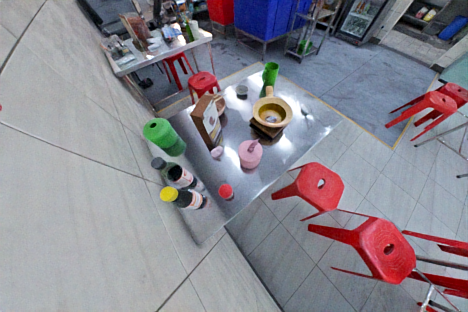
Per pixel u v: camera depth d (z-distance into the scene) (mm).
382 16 2145
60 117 226
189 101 1767
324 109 656
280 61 2226
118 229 201
